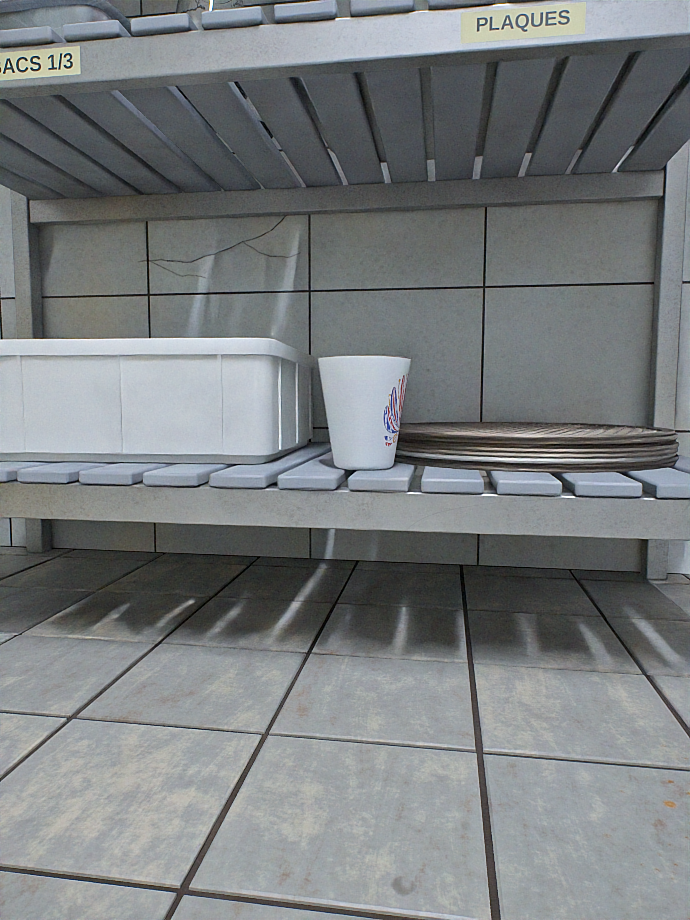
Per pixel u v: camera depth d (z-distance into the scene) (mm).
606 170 838
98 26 528
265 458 634
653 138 735
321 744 459
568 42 479
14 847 353
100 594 809
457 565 953
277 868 338
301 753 447
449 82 606
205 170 842
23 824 372
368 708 513
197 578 881
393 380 561
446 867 339
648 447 580
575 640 658
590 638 664
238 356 610
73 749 452
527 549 936
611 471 568
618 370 893
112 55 532
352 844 356
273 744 459
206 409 618
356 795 400
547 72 587
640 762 439
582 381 902
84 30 530
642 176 837
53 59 540
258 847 354
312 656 616
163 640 662
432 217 912
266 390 617
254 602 778
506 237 900
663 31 469
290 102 648
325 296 946
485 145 761
